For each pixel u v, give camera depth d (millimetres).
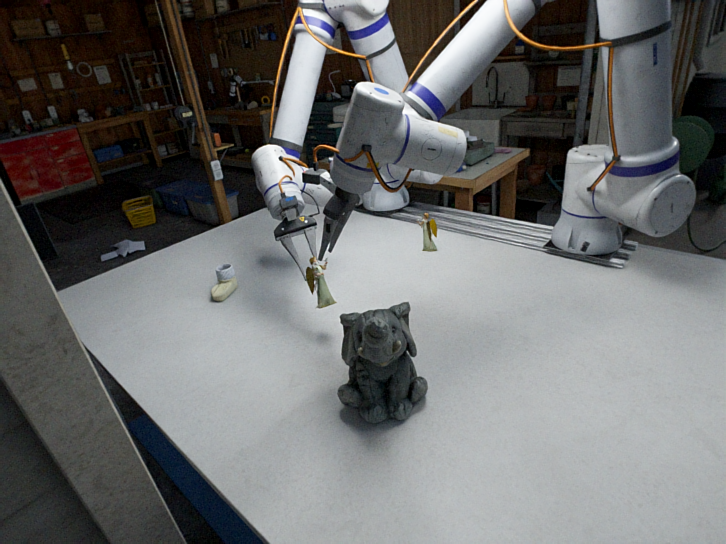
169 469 1588
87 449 587
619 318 1042
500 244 1460
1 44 5971
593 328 1020
